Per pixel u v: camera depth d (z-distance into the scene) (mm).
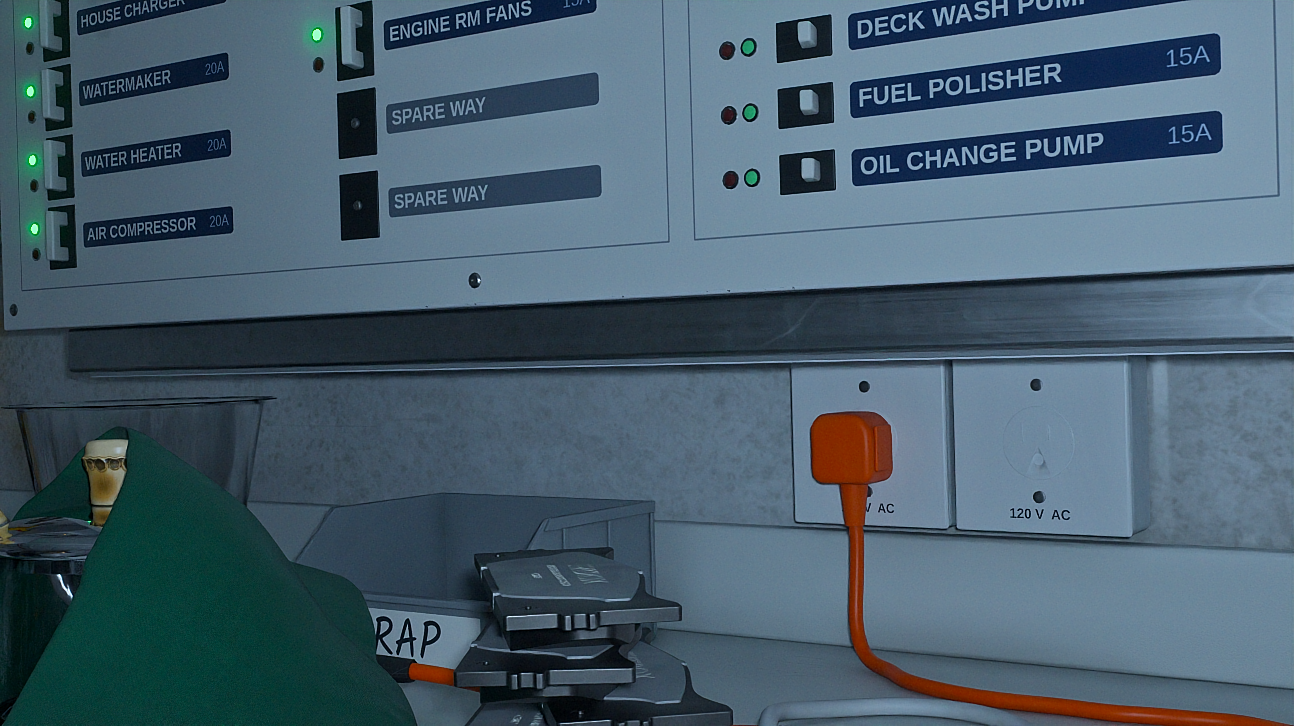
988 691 653
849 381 765
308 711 527
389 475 991
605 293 718
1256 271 559
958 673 721
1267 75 550
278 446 1049
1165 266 572
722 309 687
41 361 1199
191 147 881
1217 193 561
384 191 796
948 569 757
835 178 648
